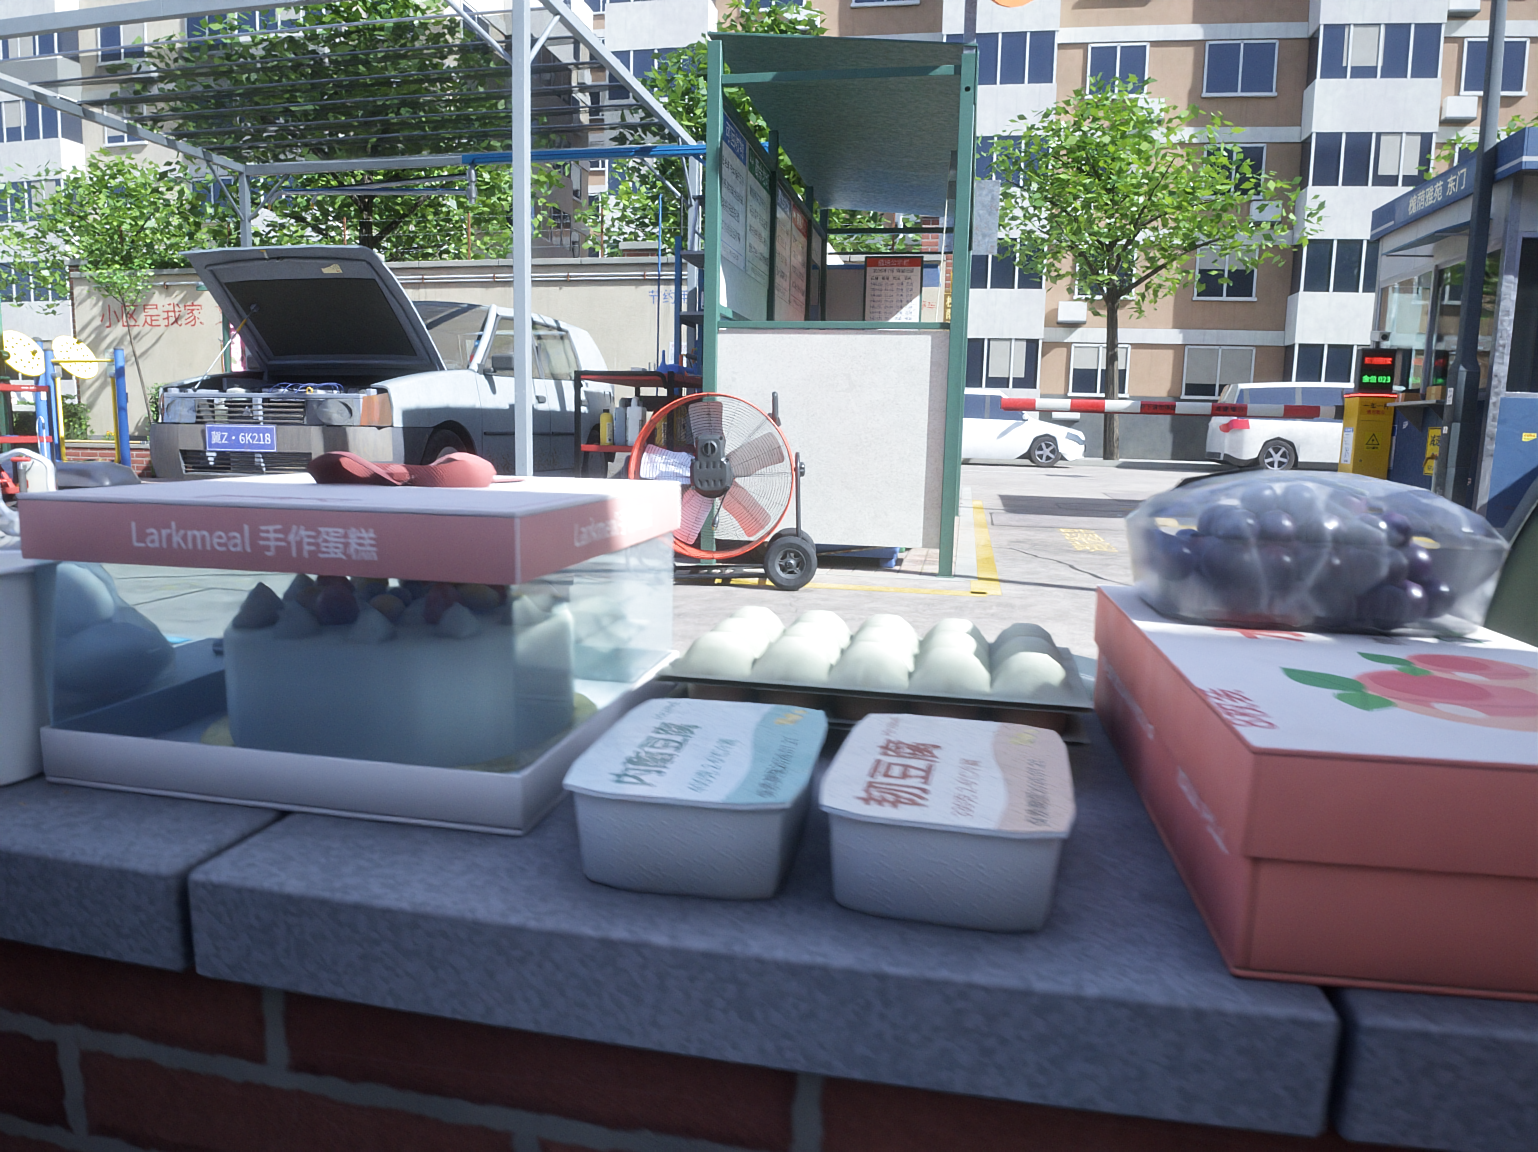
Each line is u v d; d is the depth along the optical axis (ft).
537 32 16.160
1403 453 25.333
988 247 27.474
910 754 1.450
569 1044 1.364
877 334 13.797
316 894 1.299
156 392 34.556
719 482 12.530
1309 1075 1.071
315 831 1.486
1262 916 1.115
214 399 18.997
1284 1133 1.094
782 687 1.893
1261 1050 1.078
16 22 15.243
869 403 13.964
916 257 23.785
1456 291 26.975
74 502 1.540
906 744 1.497
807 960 1.174
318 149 22.889
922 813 1.226
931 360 13.709
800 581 12.468
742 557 15.690
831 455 14.180
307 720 1.657
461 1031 1.397
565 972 1.234
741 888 1.294
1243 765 1.110
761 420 14.299
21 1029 1.573
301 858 1.392
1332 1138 1.176
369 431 16.923
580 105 19.642
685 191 33.553
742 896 1.301
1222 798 1.184
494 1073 1.397
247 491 1.684
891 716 1.643
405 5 35.886
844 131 17.503
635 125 21.105
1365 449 26.115
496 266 32.485
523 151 13.940
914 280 23.874
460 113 19.979
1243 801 1.102
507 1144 1.412
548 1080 1.381
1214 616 1.871
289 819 1.527
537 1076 1.383
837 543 14.356
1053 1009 1.117
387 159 23.908
